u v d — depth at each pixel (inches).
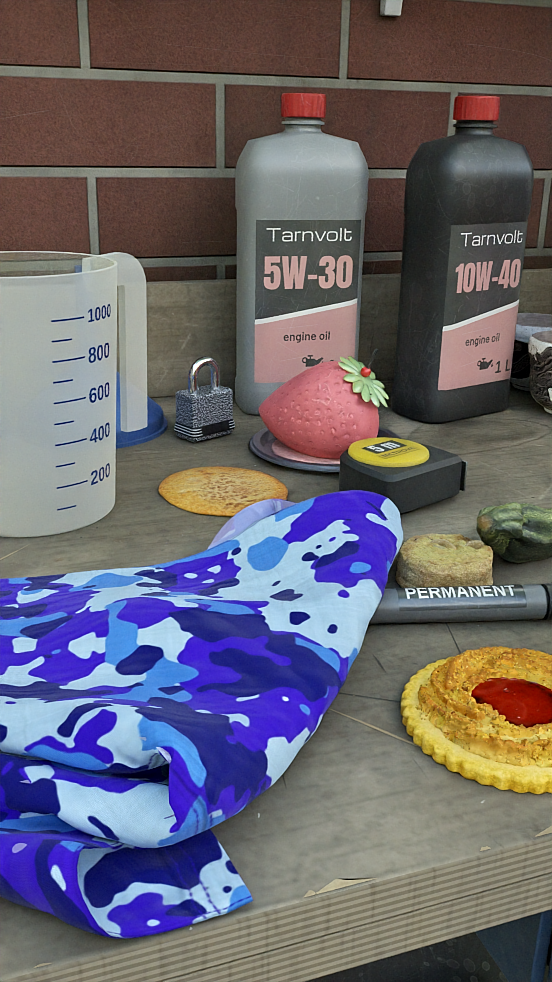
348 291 29.49
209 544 20.81
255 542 18.92
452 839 12.17
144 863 11.54
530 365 31.03
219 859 11.63
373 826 12.37
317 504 19.25
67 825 11.97
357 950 11.82
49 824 11.98
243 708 13.02
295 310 29.29
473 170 27.23
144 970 10.67
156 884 11.23
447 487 23.02
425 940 12.20
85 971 10.38
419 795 12.97
